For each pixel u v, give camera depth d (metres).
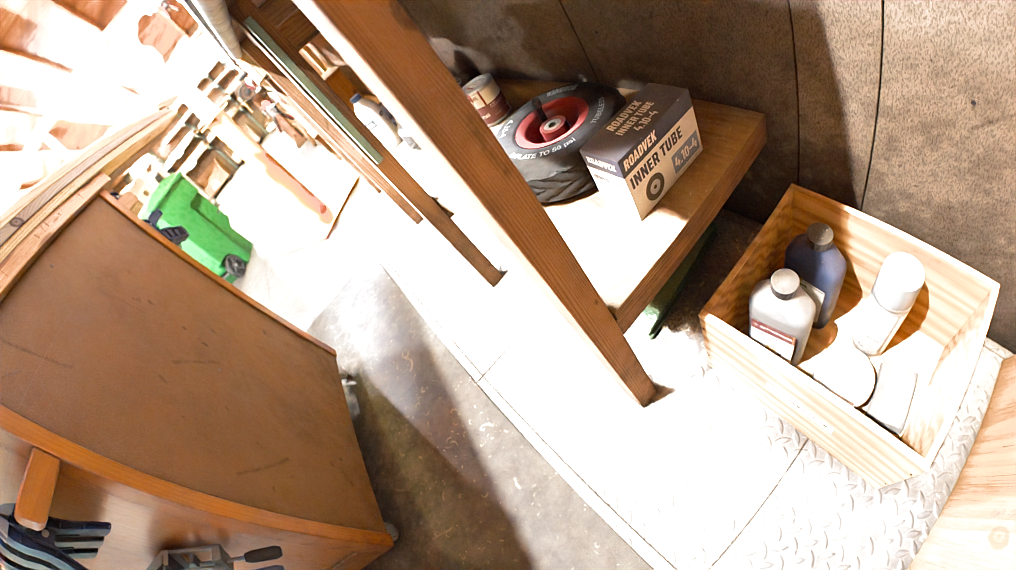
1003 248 0.280
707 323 0.507
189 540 0.408
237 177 5.474
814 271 0.473
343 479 0.714
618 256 0.514
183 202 2.010
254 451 0.565
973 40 0.182
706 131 0.552
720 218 0.794
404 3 1.020
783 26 0.373
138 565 0.376
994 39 0.160
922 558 0.288
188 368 0.554
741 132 0.515
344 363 1.185
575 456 0.686
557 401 0.767
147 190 3.491
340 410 0.904
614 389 0.721
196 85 4.892
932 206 0.360
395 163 0.737
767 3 0.363
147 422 0.405
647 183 0.496
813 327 0.568
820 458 0.470
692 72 0.563
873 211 0.465
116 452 0.327
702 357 0.665
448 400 0.903
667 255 0.489
